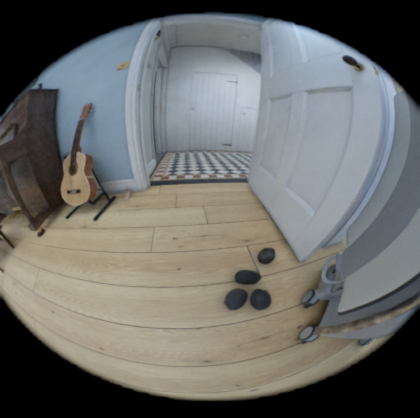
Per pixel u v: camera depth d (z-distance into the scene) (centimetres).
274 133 71.2
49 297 20.6
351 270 19.7
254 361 15.9
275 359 15.1
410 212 7.9
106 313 27.6
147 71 65.0
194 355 19.2
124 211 81.8
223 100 189.8
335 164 35.7
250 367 13.3
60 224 62.9
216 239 66.8
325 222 41.2
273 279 47.5
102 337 17.0
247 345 23.0
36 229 44.9
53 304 18.8
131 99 57.1
